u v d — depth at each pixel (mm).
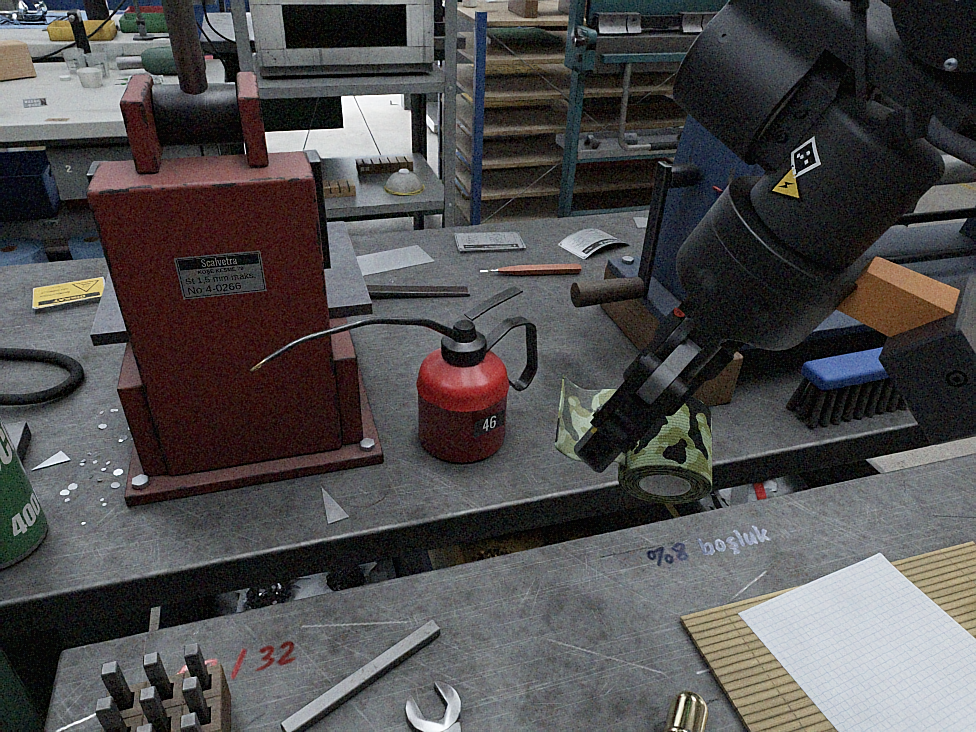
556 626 514
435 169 3872
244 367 570
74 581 531
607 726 454
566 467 656
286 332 564
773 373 799
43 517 562
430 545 613
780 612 525
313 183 505
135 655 483
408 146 4193
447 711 451
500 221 2995
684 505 1147
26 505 536
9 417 687
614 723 456
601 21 2313
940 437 293
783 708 463
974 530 608
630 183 3064
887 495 640
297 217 514
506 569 555
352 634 503
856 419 733
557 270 978
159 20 2345
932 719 460
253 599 1134
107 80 2007
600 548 577
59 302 858
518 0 2626
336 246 756
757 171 633
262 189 496
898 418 737
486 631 508
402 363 788
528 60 2624
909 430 732
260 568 569
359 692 467
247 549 563
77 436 667
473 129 2720
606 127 2865
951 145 251
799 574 562
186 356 550
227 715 436
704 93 306
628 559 568
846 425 724
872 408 732
